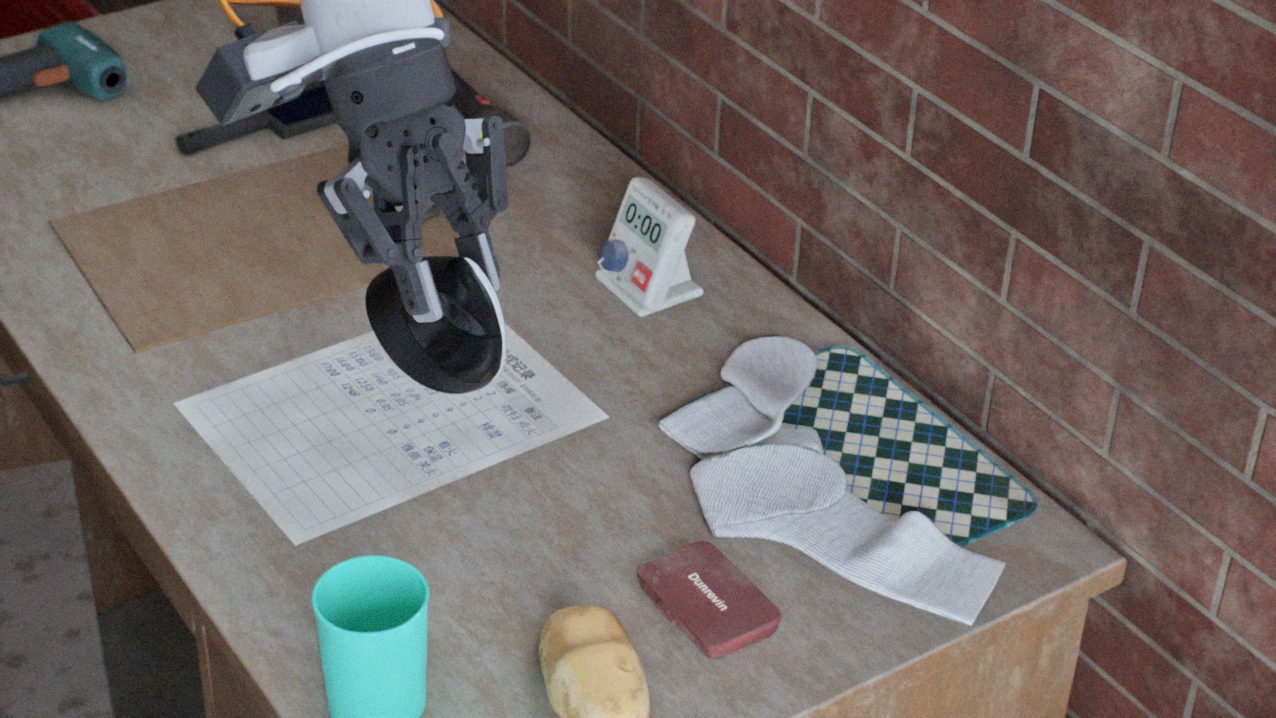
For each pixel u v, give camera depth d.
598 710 1.353
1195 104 1.380
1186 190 1.411
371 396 1.697
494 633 1.481
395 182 1.266
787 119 1.787
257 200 1.926
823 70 1.721
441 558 1.543
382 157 1.259
